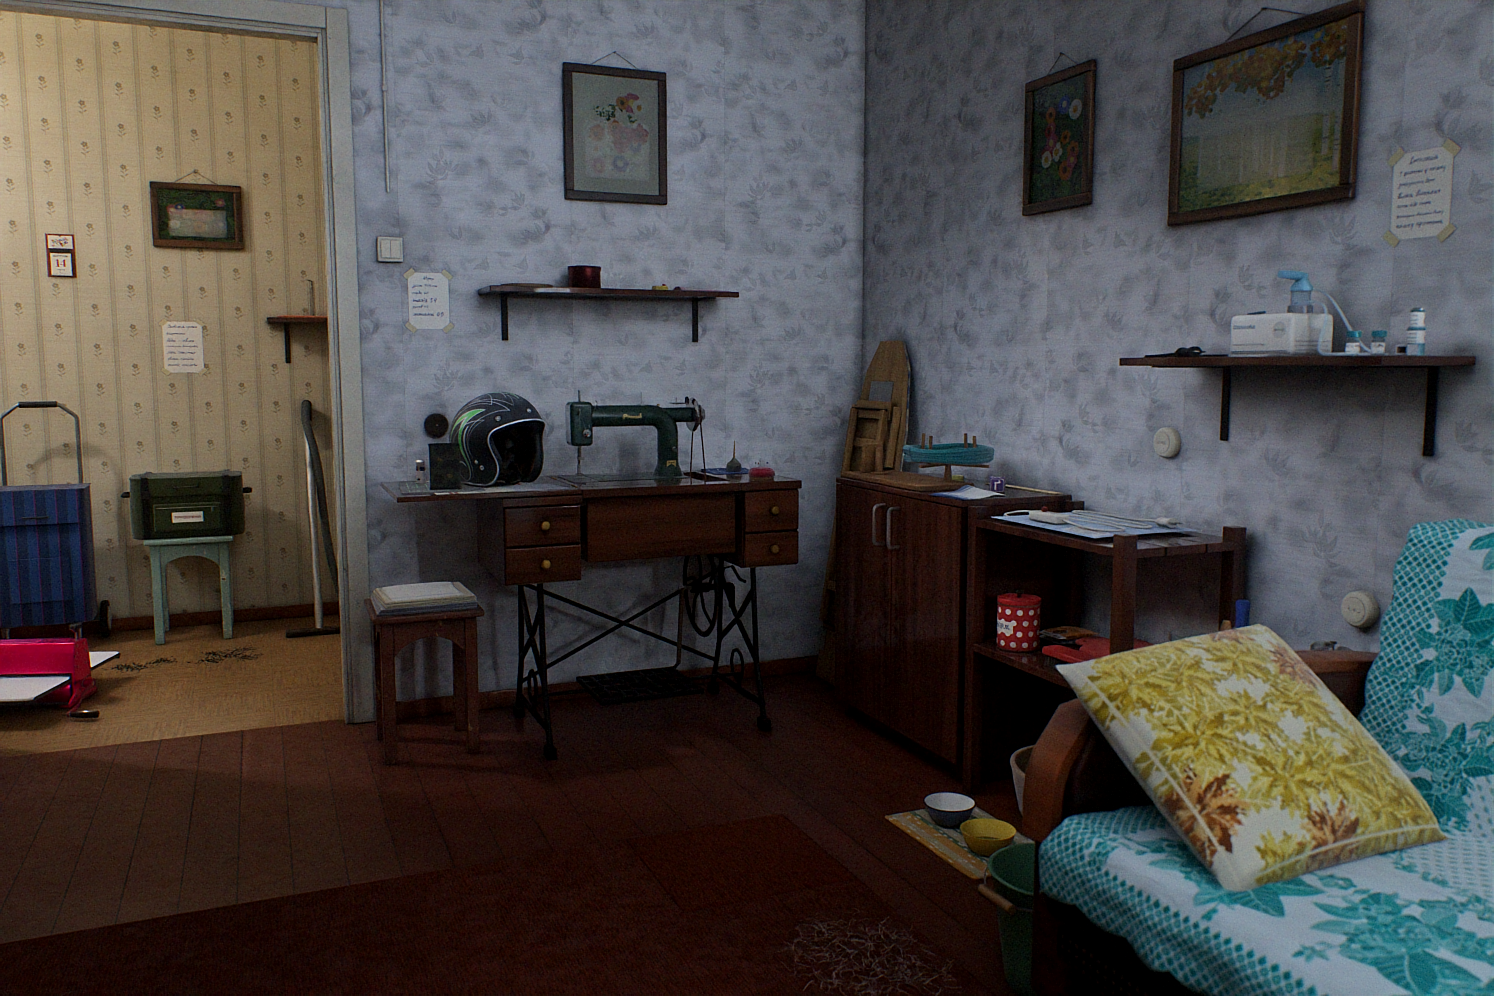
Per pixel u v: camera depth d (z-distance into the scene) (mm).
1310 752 1621
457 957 2157
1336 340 2338
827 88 4006
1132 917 1543
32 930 2270
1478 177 2054
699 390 3932
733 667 3748
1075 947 1689
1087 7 2979
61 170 4593
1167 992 1511
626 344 3814
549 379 3724
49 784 3062
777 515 3470
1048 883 1699
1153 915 1507
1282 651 1801
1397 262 2206
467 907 2356
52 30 4534
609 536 3305
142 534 4554
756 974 2096
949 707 3045
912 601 3196
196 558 4930
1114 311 2936
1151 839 1651
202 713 3688
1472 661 1814
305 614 5113
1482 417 2067
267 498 5018
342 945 2201
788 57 3937
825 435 4140
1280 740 1628
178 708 3742
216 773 3145
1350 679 1973
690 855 2606
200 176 4789
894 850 2646
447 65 3503
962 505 2954
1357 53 2245
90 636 4739
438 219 3538
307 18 3328
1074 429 3100
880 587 3358
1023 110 3242
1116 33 2885
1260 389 2521
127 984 2062
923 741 3175
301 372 5020
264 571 5043
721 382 3961
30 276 4588
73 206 4622
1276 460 2489
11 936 2246
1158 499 2822
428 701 3659
